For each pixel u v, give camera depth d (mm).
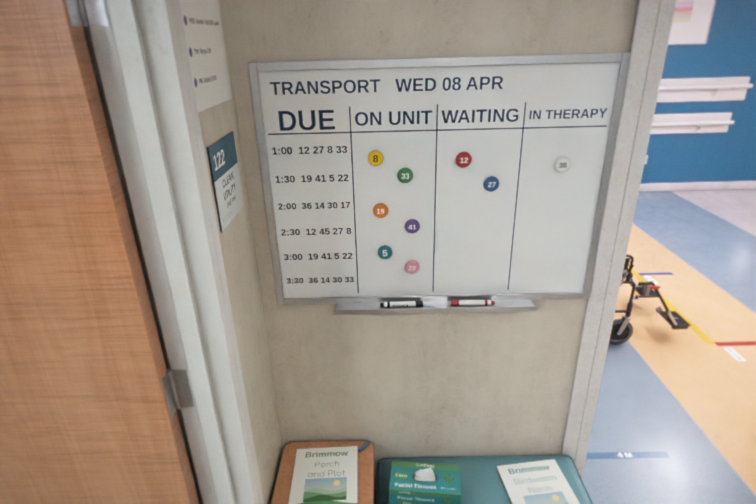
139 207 1000
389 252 1431
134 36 855
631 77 1243
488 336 1574
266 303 1526
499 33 1213
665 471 2212
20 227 963
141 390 1126
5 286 1017
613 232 1415
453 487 1540
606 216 1395
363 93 1260
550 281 1479
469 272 1468
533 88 1254
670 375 2825
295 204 1382
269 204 1377
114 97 912
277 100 1267
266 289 1506
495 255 1445
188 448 1771
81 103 868
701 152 5874
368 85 1252
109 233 968
